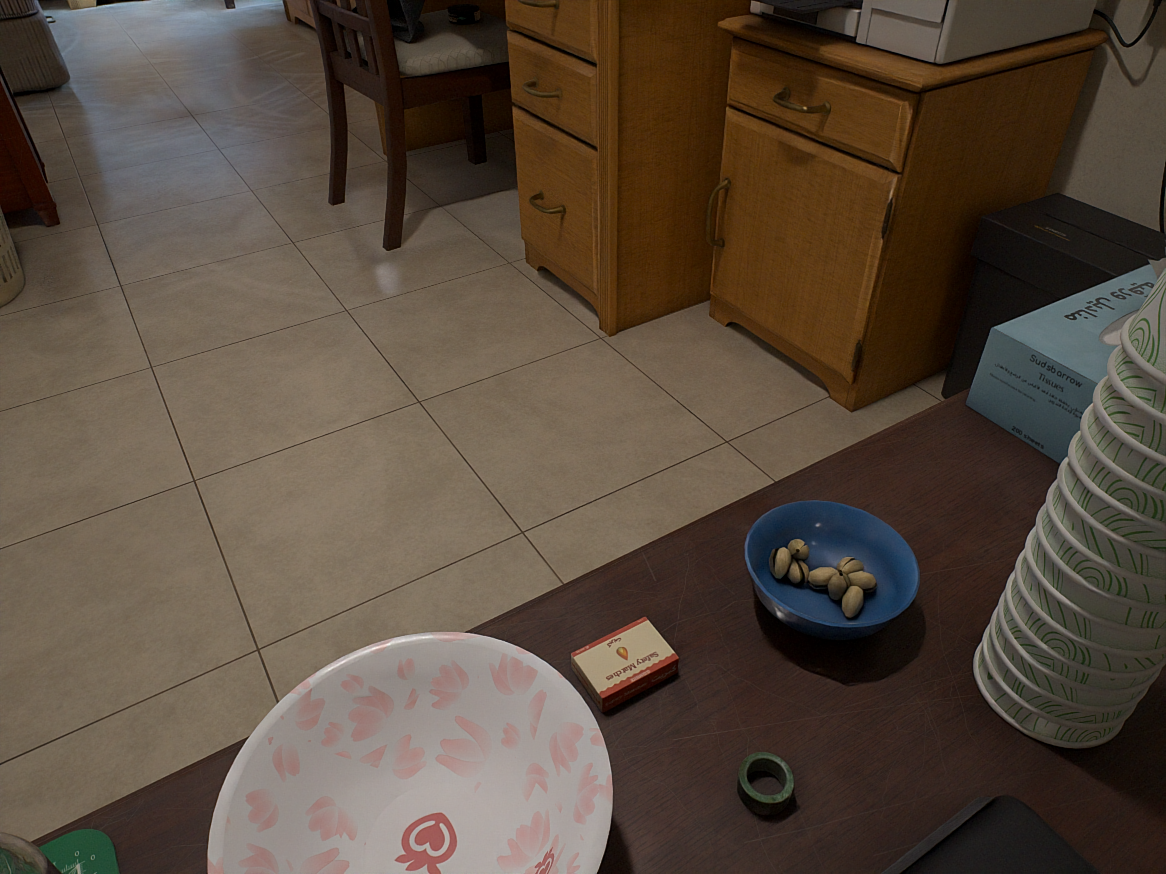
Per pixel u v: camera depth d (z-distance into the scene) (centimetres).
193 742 106.3
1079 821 41.5
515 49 172.3
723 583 54.0
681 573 54.8
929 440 65.1
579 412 159.8
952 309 157.7
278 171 261.2
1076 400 59.7
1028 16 124.9
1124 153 141.8
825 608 51.3
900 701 47.0
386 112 198.5
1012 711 45.4
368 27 190.0
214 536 135.2
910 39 123.2
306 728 40.3
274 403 163.9
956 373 155.8
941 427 66.4
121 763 104.2
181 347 180.7
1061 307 66.1
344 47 210.1
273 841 37.0
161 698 111.5
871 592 51.8
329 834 39.6
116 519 138.8
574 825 36.6
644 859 40.4
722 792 43.0
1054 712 43.5
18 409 163.8
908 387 164.3
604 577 54.6
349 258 212.9
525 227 198.0
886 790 42.9
